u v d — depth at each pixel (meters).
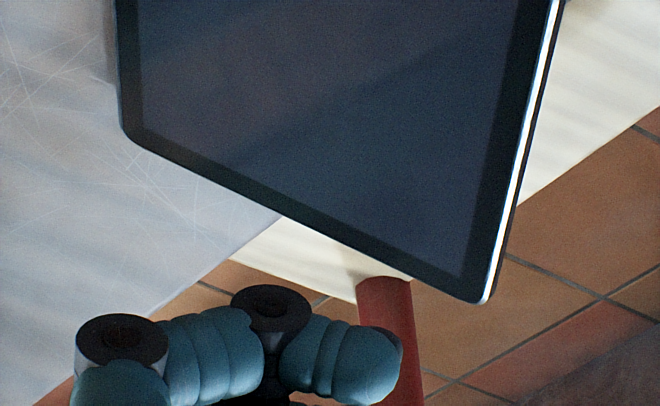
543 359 2.189
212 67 0.446
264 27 0.423
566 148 1.018
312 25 0.414
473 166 0.424
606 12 0.919
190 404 0.266
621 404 2.123
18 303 0.584
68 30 0.469
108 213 0.541
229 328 0.267
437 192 0.439
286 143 0.456
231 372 0.267
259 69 0.437
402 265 0.472
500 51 0.388
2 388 0.633
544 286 2.047
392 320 1.116
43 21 0.466
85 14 0.464
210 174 0.485
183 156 0.485
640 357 2.124
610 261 2.004
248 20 0.424
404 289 1.131
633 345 2.141
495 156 0.417
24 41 0.473
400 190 0.447
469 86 0.402
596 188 1.885
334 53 0.418
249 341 0.268
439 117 0.416
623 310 2.096
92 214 0.541
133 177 0.525
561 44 0.940
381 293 1.124
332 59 0.420
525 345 2.161
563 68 0.957
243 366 0.267
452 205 0.440
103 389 0.252
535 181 1.045
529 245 1.976
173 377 0.262
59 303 0.584
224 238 0.553
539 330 2.130
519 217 1.929
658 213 1.925
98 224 0.546
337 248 1.103
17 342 0.606
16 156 0.516
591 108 0.987
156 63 0.457
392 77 0.414
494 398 2.275
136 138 0.490
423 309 2.088
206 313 0.271
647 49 0.944
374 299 1.124
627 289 2.055
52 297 0.581
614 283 2.043
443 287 0.470
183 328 0.266
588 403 2.169
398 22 0.398
